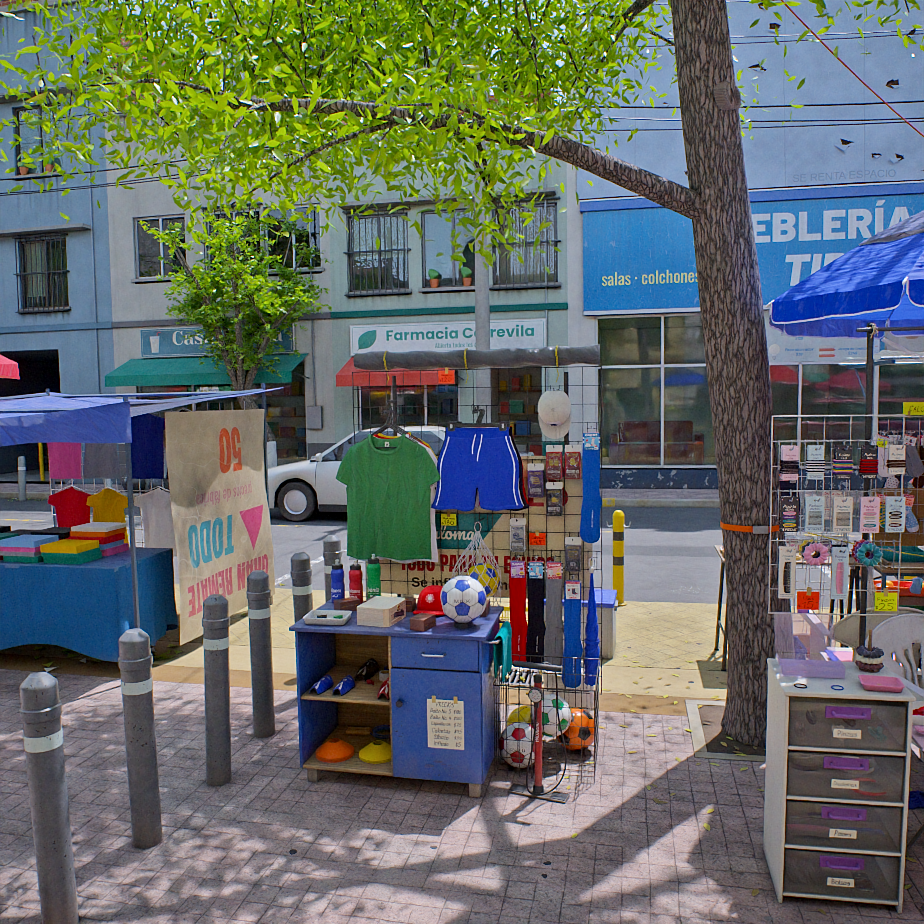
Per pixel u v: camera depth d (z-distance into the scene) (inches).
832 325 176.21
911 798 137.35
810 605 125.22
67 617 210.73
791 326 174.17
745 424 157.32
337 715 167.50
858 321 178.66
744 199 153.87
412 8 212.64
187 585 227.56
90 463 284.38
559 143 151.08
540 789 143.29
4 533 225.46
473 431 166.93
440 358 172.56
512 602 171.12
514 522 170.37
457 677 140.96
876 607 123.65
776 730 115.00
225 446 248.87
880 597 123.43
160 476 279.90
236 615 270.32
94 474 285.31
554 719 153.42
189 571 229.28
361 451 171.82
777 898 112.04
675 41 155.88
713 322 158.17
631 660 217.74
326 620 147.36
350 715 167.36
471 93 142.54
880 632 141.99
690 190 155.74
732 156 152.65
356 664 166.10
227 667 149.30
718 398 159.89
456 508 168.76
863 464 119.56
